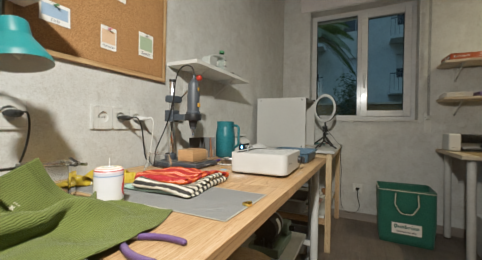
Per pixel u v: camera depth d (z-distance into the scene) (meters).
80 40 0.788
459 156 1.703
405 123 2.350
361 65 2.626
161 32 1.105
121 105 0.942
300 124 1.920
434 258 1.800
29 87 0.682
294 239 1.344
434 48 2.259
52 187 0.461
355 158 2.536
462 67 2.173
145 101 1.047
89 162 0.835
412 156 2.325
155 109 1.099
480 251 1.829
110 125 0.892
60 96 0.751
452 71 2.202
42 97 0.709
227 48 1.674
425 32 2.288
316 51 2.846
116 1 0.901
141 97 1.027
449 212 2.121
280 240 1.220
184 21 1.266
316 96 2.864
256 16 2.121
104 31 0.860
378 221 2.084
